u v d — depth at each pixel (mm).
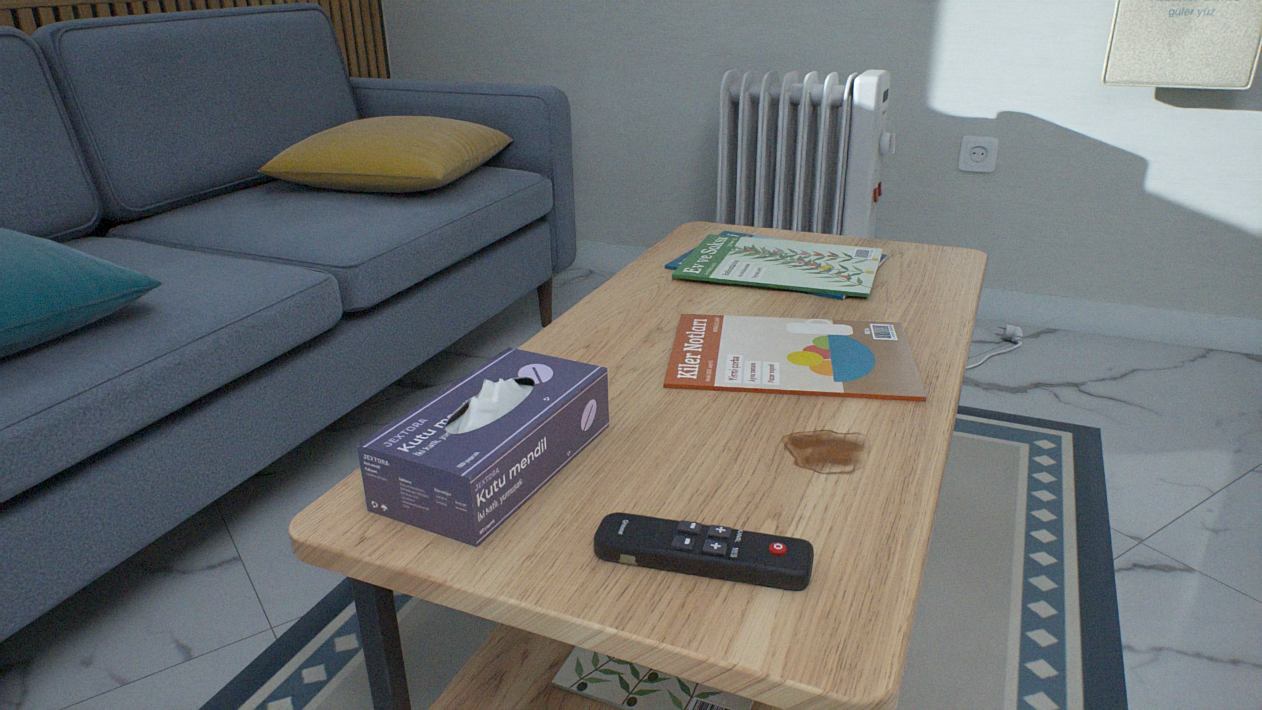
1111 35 1888
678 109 2410
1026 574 1346
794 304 1181
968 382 1956
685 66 2356
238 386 1307
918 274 1282
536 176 2002
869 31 2142
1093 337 2169
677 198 2511
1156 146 1995
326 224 1613
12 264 1082
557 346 1068
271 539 1470
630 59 2410
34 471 999
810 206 2201
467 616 1281
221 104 1796
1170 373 1980
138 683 1181
